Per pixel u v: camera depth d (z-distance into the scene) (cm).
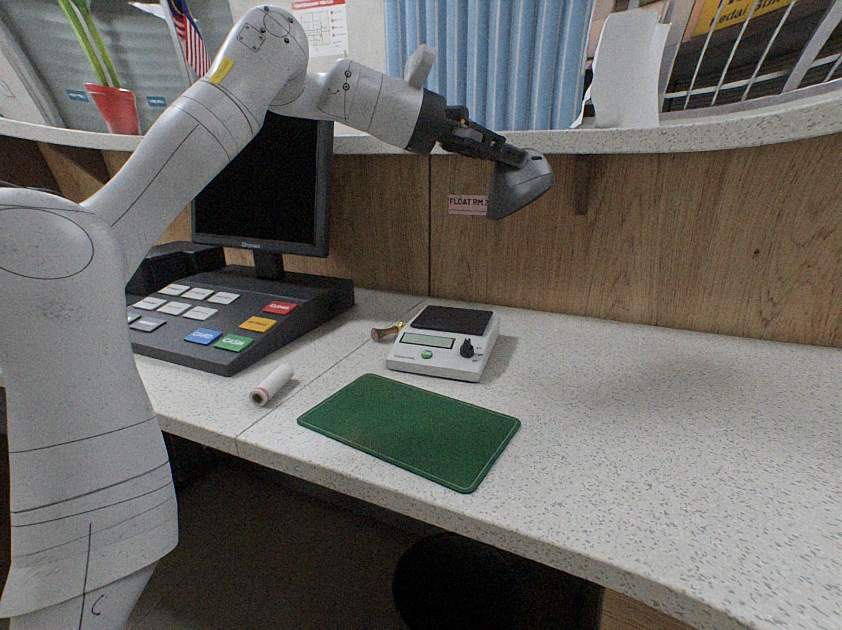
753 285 77.8
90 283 37.1
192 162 45.3
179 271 100.4
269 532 134.5
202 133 44.8
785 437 54.6
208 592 117.6
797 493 46.6
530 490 46.1
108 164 135.0
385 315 93.3
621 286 86.5
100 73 119.4
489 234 93.7
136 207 45.2
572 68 245.1
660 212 79.5
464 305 98.5
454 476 47.6
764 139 62.0
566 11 240.9
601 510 43.5
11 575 36.5
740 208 74.9
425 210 97.8
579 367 70.9
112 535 36.4
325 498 145.5
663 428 55.7
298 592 116.6
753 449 52.2
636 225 81.8
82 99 424.6
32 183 143.1
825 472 49.8
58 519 35.6
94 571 35.9
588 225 85.1
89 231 37.6
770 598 36.9
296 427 56.7
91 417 36.5
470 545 98.3
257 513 141.4
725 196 75.1
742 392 63.6
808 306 76.4
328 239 86.1
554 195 85.8
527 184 60.3
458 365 66.9
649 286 84.4
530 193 60.1
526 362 72.6
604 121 75.7
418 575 98.3
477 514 43.2
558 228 87.6
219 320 80.0
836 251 73.1
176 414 59.8
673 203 78.2
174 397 63.8
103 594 36.4
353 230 107.4
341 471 49.0
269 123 85.4
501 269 95.3
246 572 122.2
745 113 232.3
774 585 37.8
